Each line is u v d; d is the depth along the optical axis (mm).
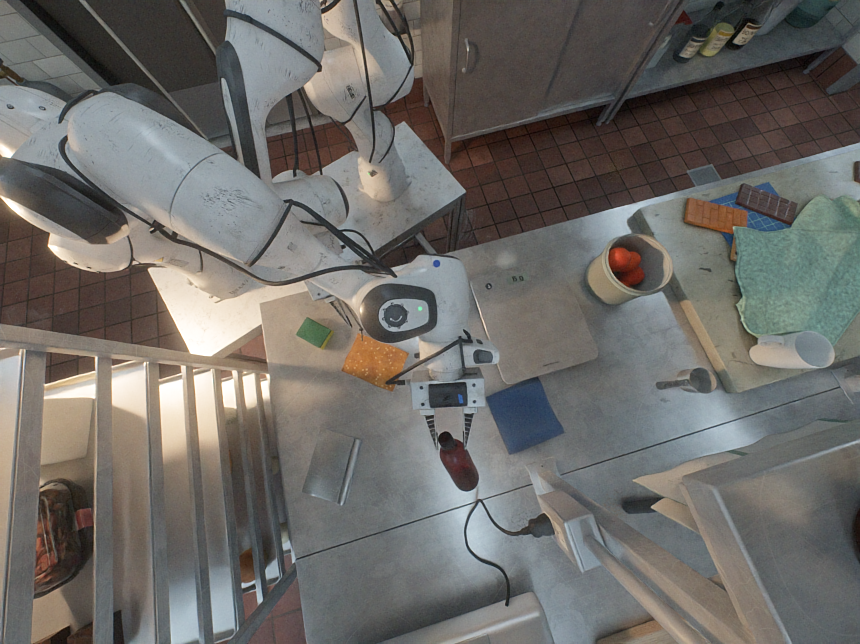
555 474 630
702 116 2024
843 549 194
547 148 1976
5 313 1733
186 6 1394
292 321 759
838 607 186
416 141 999
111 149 256
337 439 679
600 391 703
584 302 760
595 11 1338
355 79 593
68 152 287
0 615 320
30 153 282
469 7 1175
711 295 728
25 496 358
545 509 487
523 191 1892
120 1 1329
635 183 1895
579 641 584
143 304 1735
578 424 685
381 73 588
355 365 720
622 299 705
